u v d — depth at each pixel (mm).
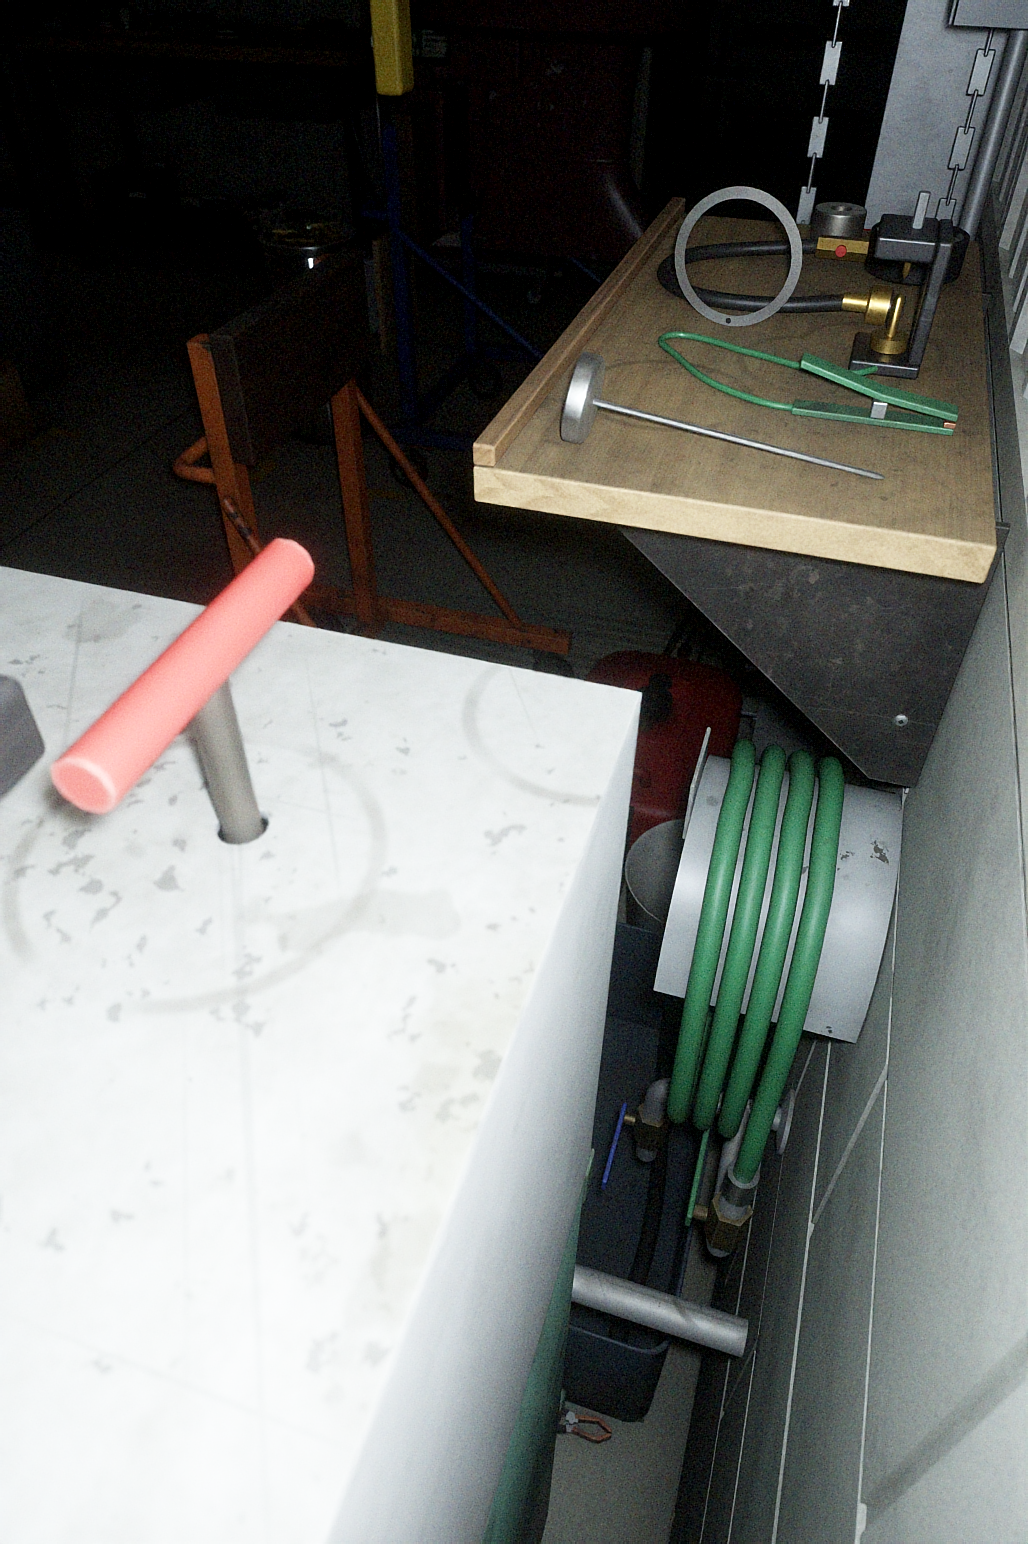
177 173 4909
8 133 4950
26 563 2798
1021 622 438
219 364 1495
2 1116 234
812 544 479
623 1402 1233
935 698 581
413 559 2820
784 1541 512
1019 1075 310
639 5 2285
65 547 2862
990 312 753
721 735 1993
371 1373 195
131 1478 182
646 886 1777
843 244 738
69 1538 176
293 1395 192
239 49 3888
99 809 232
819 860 614
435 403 3180
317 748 329
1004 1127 313
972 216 930
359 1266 210
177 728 246
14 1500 180
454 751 329
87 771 223
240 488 1643
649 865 1750
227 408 1540
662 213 811
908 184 1170
